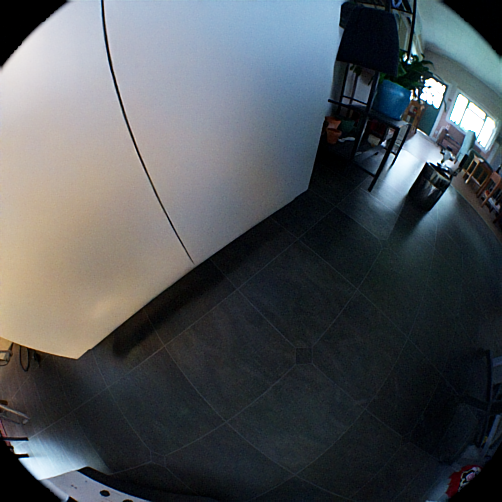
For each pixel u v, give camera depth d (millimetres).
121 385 322
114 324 334
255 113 254
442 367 307
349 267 540
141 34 58
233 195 373
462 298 437
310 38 159
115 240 231
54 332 188
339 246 585
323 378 364
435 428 173
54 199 118
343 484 150
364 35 210
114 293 288
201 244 407
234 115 234
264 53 162
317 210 678
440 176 535
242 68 171
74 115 82
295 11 96
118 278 278
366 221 656
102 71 68
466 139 1144
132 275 303
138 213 238
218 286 506
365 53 275
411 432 206
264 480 194
